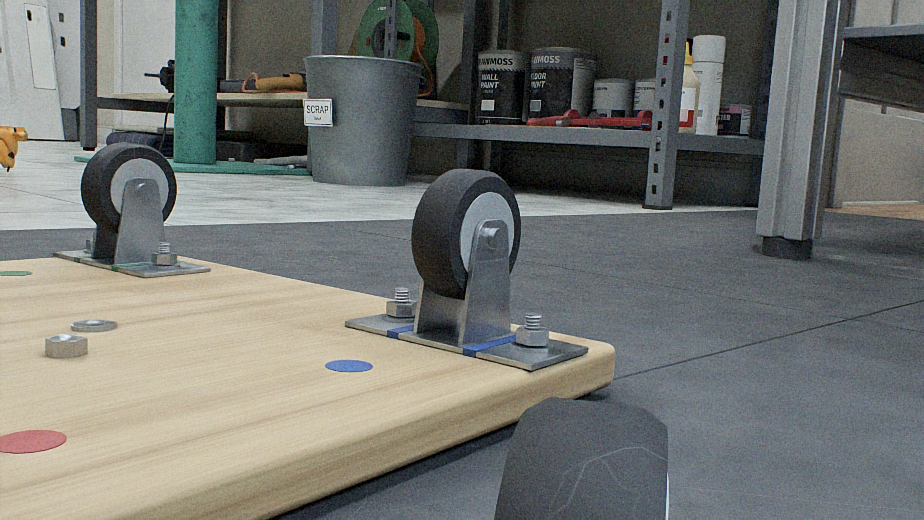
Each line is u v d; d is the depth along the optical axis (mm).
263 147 2708
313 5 2036
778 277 738
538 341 312
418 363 297
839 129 1953
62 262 467
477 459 271
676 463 277
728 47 1916
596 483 93
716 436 306
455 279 315
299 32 3075
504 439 290
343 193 1519
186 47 2071
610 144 1624
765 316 549
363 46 2505
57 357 278
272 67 3210
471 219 316
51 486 180
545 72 2026
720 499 250
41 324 322
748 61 1884
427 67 2407
